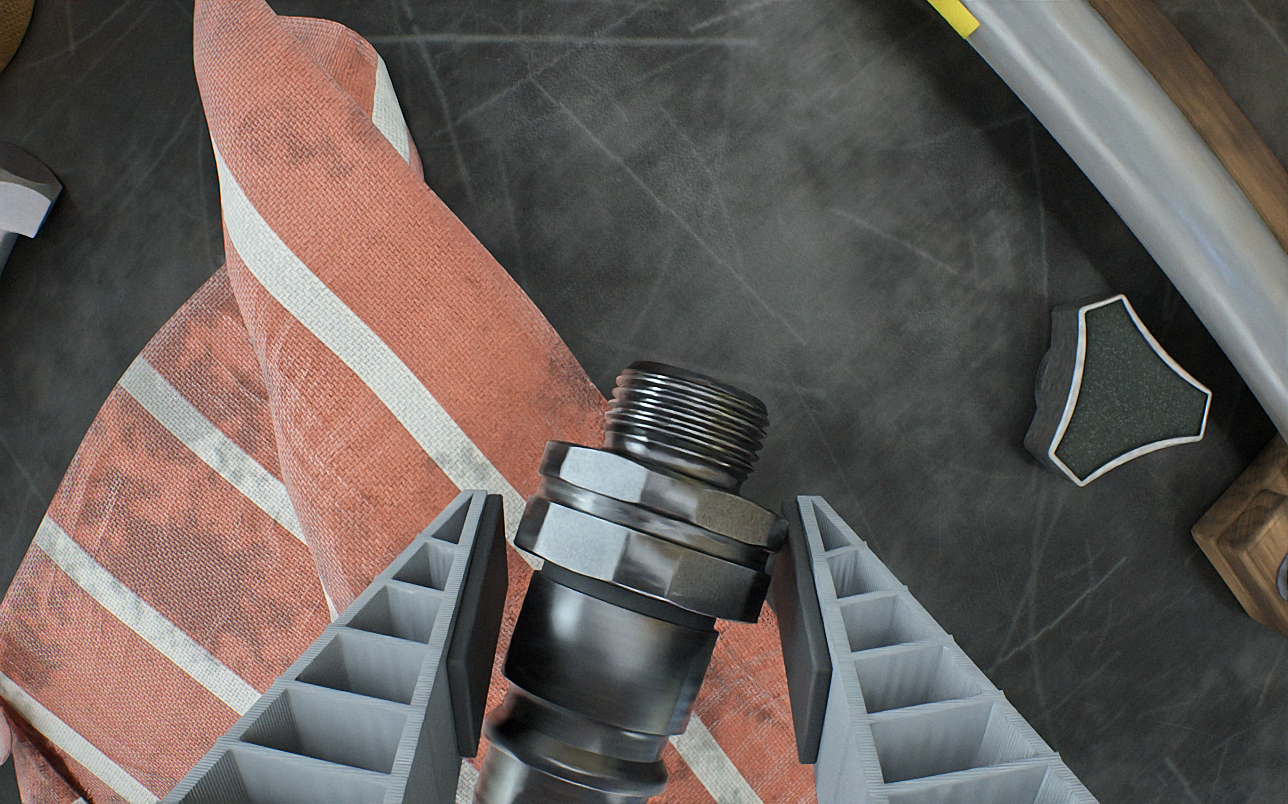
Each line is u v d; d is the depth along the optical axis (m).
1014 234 0.193
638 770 0.111
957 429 0.197
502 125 0.194
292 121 0.178
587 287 0.196
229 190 0.183
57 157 0.197
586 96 0.193
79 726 0.207
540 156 0.194
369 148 0.177
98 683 0.206
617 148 0.194
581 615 0.111
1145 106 0.157
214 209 0.197
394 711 0.090
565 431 0.191
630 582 0.106
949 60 0.191
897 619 0.109
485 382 0.184
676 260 0.195
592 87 0.193
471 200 0.196
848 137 0.192
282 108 0.177
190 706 0.206
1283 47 0.187
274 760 0.083
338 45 0.180
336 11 0.193
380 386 0.184
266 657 0.204
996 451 0.197
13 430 0.202
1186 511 0.197
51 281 0.199
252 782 0.085
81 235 0.198
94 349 0.200
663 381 0.116
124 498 0.201
